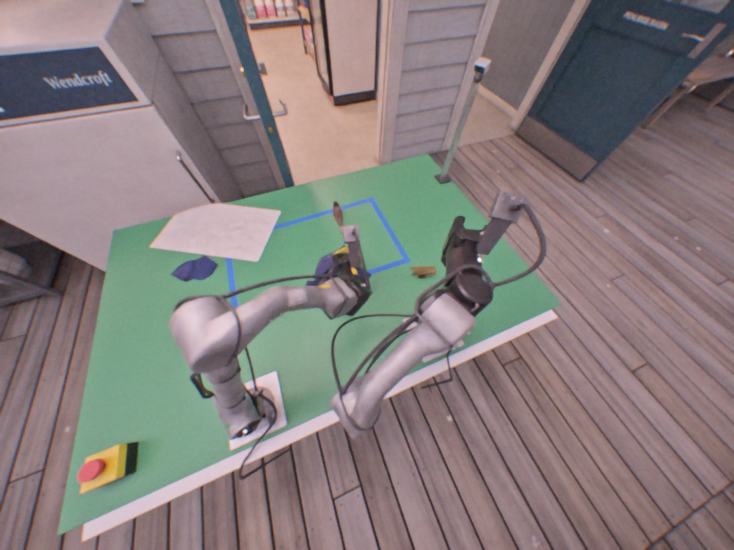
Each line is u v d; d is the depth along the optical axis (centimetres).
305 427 60.3
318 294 38.2
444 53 173.3
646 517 106.4
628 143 261.4
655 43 158.3
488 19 164.4
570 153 224.2
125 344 70.1
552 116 228.5
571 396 131.1
